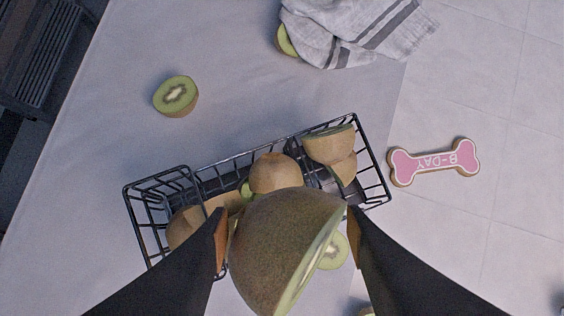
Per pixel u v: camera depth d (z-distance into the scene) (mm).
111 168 491
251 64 537
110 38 522
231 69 532
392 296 95
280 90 534
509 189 544
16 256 461
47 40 1166
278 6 557
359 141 533
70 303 458
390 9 567
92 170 488
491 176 544
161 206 489
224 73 530
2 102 1162
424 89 558
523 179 549
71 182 483
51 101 1368
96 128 498
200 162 505
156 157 500
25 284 456
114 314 87
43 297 456
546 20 602
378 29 554
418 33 572
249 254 136
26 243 464
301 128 528
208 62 531
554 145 564
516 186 546
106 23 525
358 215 142
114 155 495
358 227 133
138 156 498
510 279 520
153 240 481
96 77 510
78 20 1208
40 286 458
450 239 521
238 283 145
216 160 507
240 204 368
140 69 519
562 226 542
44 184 479
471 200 535
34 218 471
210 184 495
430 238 519
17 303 452
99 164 490
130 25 528
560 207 547
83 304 459
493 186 542
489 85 570
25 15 1214
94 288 464
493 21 591
